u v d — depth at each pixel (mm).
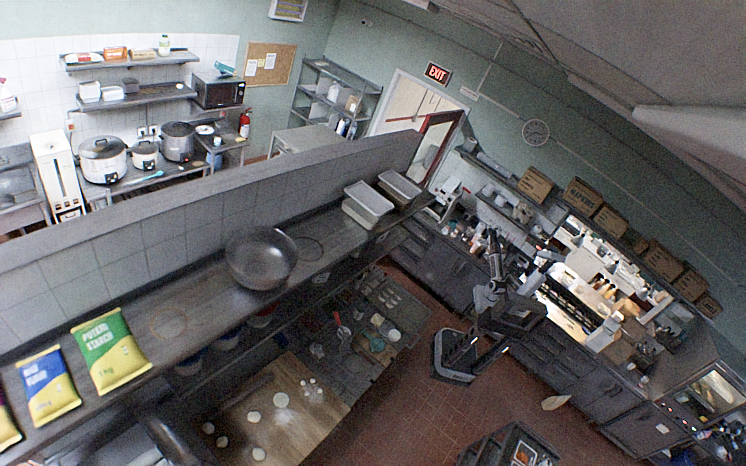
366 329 2249
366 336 2235
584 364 3085
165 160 3131
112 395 710
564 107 2982
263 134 4594
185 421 1410
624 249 2853
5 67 1611
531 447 2010
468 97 3541
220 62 3164
